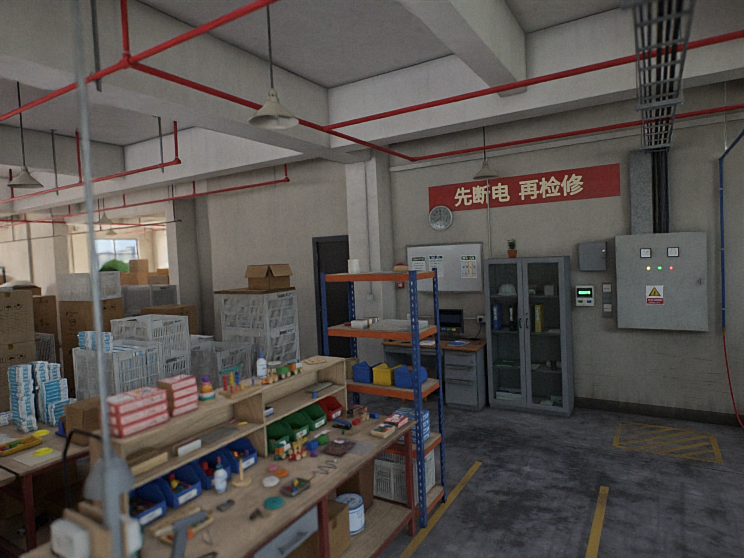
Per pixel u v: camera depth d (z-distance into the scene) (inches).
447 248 243.60
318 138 208.28
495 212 229.88
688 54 143.90
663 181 192.81
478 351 215.48
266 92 180.57
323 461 101.71
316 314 291.62
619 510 130.86
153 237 728.27
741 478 145.08
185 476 91.85
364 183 249.95
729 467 152.37
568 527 124.10
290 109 192.44
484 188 231.93
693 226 188.37
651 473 150.84
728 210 182.21
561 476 151.66
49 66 115.38
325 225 284.60
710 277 186.42
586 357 212.02
